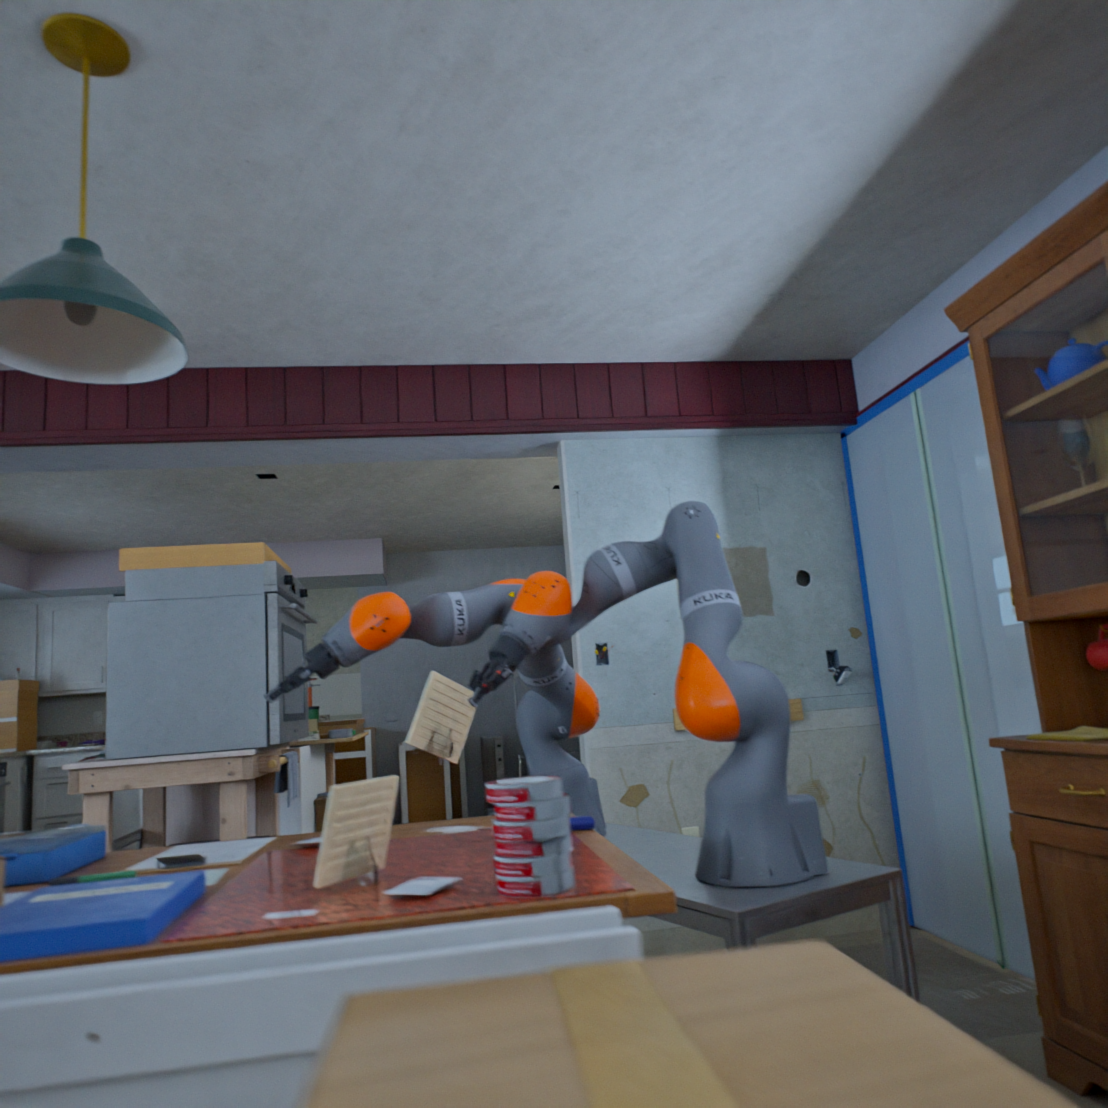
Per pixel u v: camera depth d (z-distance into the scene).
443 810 6.713
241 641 3.171
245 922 1.112
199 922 1.132
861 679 3.594
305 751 4.082
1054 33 1.870
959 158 2.302
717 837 1.696
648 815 3.362
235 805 3.073
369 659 7.211
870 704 3.579
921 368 3.155
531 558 7.574
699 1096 0.296
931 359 3.122
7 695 6.108
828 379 3.656
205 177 2.144
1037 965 2.111
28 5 1.603
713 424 3.525
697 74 1.914
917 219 2.596
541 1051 0.346
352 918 1.091
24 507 5.068
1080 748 1.916
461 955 0.653
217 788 3.841
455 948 0.665
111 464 3.468
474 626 2.041
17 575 6.110
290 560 6.599
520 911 1.095
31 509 5.124
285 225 2.379
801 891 1.568
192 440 3.206
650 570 1.943
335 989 0.635
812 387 3.638
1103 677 2.265
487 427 3.382
